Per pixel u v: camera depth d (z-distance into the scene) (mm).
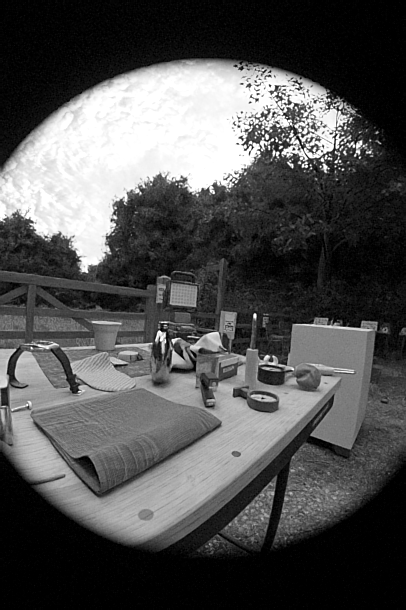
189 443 211
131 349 649
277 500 483
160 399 303
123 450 158
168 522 118
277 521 483
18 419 203
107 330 586
